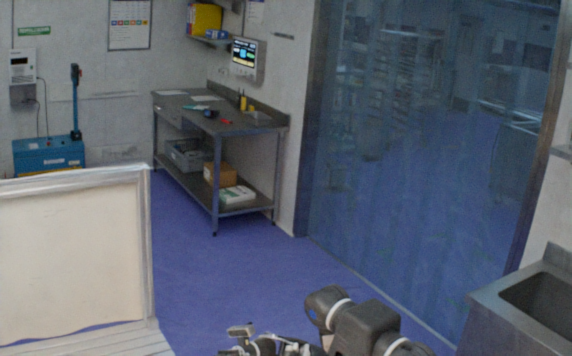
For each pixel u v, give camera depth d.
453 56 10.127
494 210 5.214
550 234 2.232
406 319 3.253
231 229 4.291
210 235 4.152
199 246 3.958
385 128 6.295
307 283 3.594
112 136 5.122
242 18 4.556
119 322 2.938
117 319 1.786
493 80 10.788
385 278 3.741
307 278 3.659
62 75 4.603
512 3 7.453
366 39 11.619
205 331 2.966
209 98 4.884
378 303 1.228
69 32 4.487
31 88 4.467
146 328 1.773
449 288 3.658
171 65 5.199
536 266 2.177
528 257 2.357
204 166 4.737
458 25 9.867
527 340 1.680
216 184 3.971
